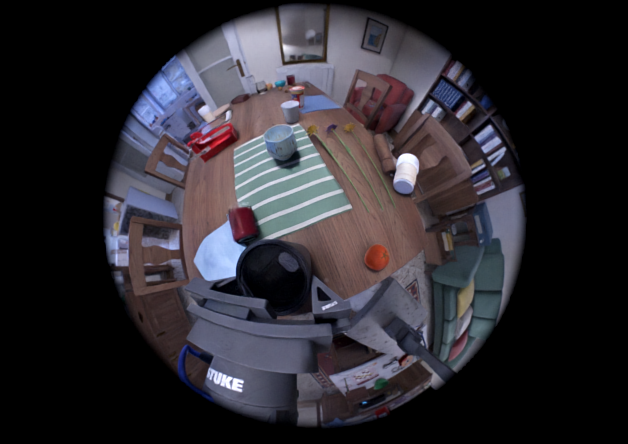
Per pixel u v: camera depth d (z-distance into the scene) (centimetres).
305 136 35.7
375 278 25.3
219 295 5.4
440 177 81.4
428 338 62.7
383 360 35.0
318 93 48.0
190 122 135.6
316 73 76.7
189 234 26.7
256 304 5.4
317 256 26.7
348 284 25.0
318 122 38.6
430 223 107.1
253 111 42.8
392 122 103.2
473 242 47.7
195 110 133.0
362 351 59.3
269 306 5.8
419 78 45.9
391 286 37.8
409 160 25.8
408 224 28.9
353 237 27.9
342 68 73.4
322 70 73.5
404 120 110.4
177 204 108.2
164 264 82.5
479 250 41.7
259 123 39.1
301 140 35.0
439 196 90.3
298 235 27.9
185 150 50.9
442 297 59.1
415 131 39.2
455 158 25.4
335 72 79.1
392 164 28.5
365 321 34.0
